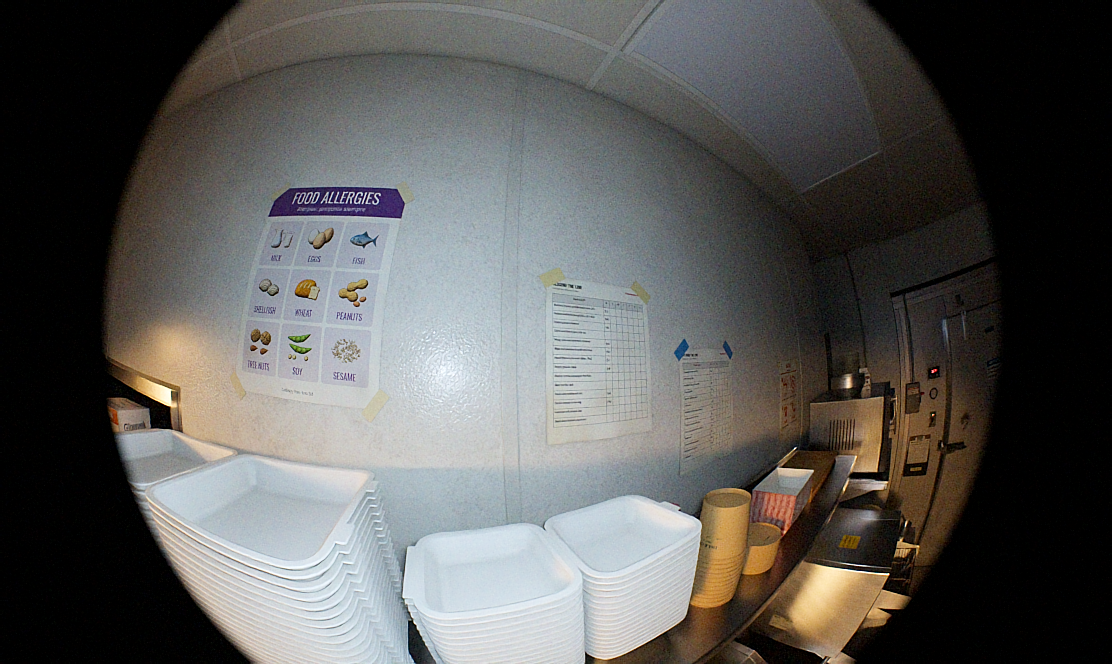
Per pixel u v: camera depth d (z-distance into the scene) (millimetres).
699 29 366
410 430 345
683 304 594
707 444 553
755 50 363
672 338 560
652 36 428
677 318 577
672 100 661
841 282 1503
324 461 280
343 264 344
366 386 331
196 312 198
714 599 218
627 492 454
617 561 234
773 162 824
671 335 560
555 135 554
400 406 347
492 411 397
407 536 302
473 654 107
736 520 252
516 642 123
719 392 596
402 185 400
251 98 240
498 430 394
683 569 199
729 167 921
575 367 461
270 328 277
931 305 629
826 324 1658
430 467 344
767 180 952
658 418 509
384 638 93
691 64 493
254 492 161
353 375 326
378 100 401
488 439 386
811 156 688
